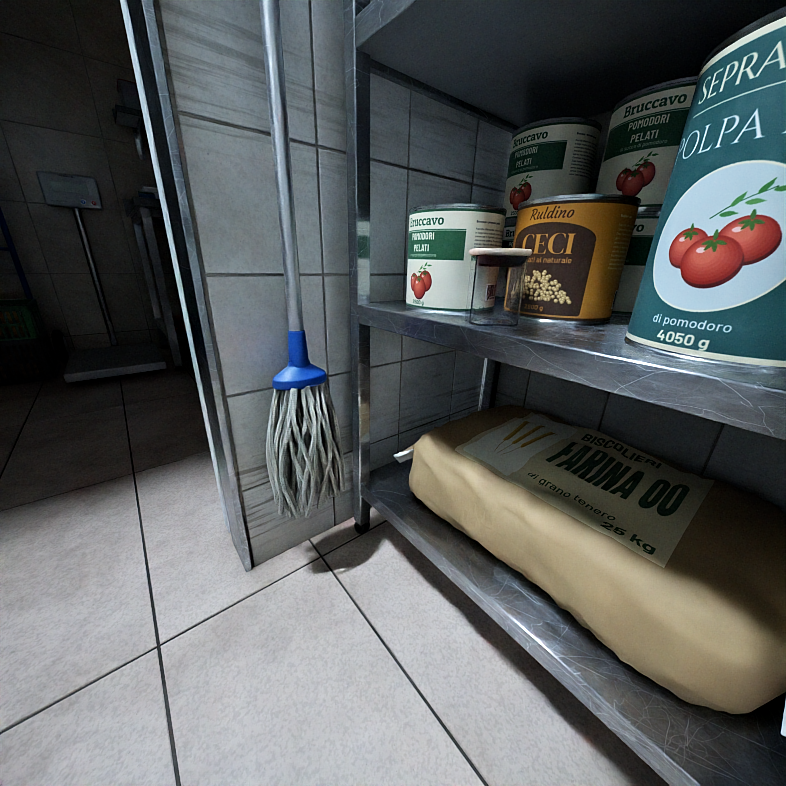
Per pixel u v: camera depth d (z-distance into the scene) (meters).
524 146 0.616
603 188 0.545
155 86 0.421
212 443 0.708
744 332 0.272
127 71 1.927
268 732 0.476
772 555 0.421
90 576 0.698
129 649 0.571
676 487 0.556
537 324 0.468
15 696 0.507
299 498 0.618
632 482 0.575
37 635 0.588
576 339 0.379
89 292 2.105
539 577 0.493
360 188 0.558
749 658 0.341
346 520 0.866
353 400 0.709
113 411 1.427
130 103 1.972
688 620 0.370
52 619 0.614
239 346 0.570
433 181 0.717
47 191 1.794
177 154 0.445
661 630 0.383
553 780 0.439
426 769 0.445
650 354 0.322
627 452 0.658
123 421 1.345
